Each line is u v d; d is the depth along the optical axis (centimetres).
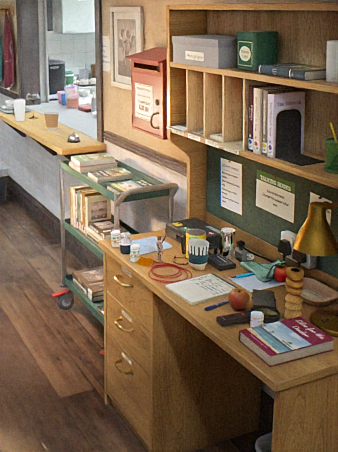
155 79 286.7
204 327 187.0
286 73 196.3
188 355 228.9
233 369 236.5
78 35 683.8
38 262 421.6
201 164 270.0
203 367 231.7
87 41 687.8
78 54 685.7
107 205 332.9
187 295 205.7
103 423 253.7
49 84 574.5
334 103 199.3
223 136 228.7
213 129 241.3
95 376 287.8
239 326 185.6
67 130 418.9
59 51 678.3
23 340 322.4
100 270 353.4
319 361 164.3
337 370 162.8
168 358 226.1
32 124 443.6
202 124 253.7
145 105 297.0
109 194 290.3
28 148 520.9
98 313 310.1
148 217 331.1
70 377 287.8
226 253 236.5
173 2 295.2
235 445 235.7
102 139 378.3
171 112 262.8
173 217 294.2
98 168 336.2
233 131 229.9
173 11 259.0
